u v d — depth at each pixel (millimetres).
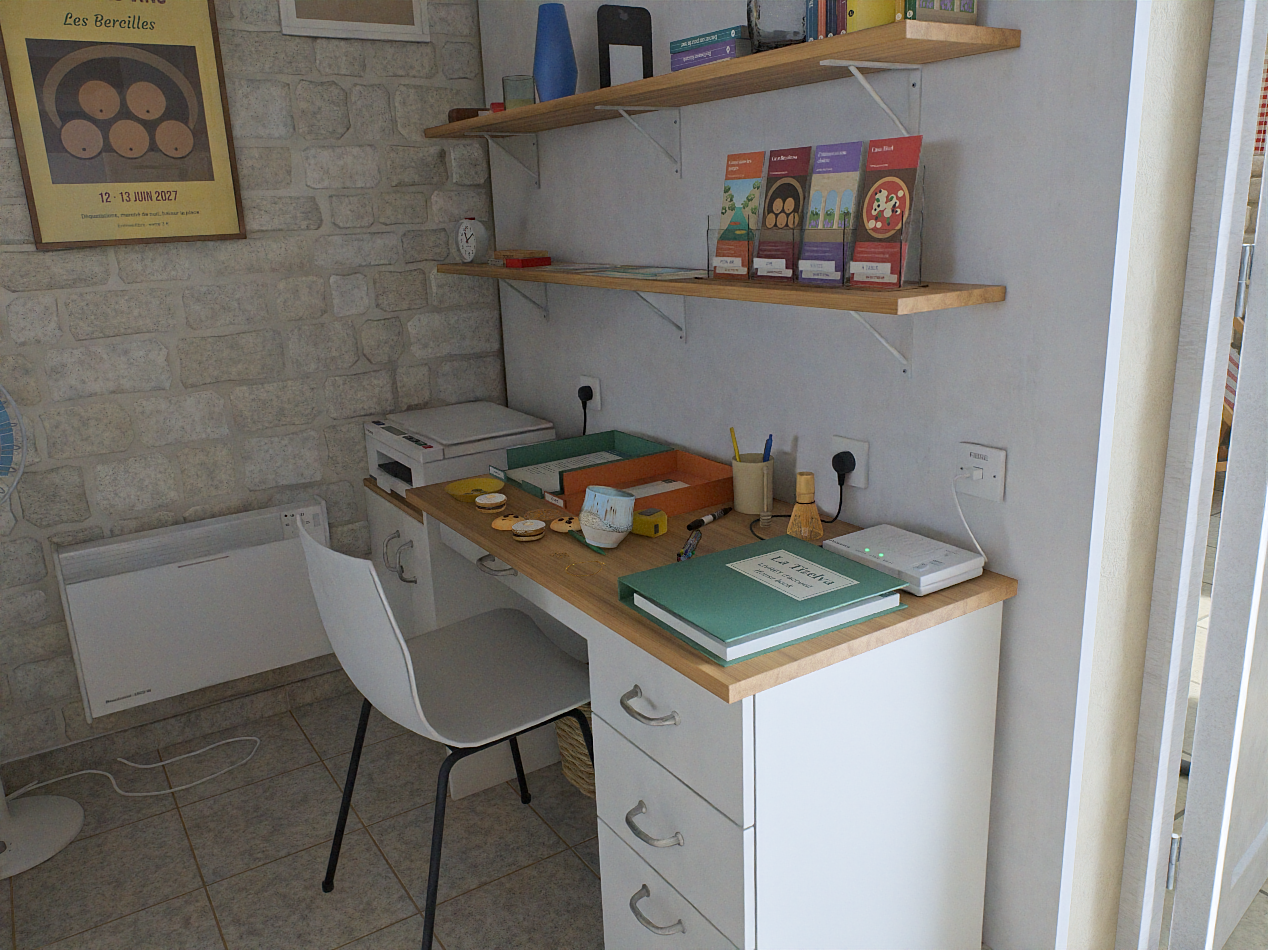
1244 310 4380
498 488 2007
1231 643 1498
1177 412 1408
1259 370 1395
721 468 1987
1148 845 1559
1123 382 1334
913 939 1519
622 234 2229
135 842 2161
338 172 2512
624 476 2042
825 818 1344
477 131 2376
